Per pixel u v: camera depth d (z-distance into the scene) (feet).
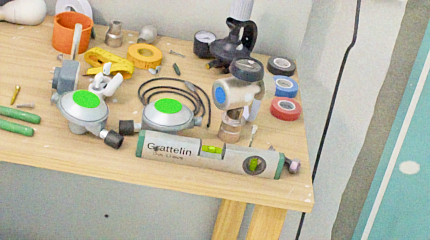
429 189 7.011
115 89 5.469
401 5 6.485
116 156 5.181
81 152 5.148
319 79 6.781
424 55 6.514
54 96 5.257
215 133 5.548
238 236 7.223
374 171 7.188
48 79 5.658
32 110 5.370
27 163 5.077
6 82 5.544
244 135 5.591
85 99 5.183
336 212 7.376
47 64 5.788
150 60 5.958
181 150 5.188
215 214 7.118
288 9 6.266
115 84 5.461
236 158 5.220
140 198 7.047
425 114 6.686
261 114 5.811
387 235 7.231
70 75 5.386
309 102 6.878
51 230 7.204
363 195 7.301
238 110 5.401
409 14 6.526
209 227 7.180
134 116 5.524
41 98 5.484
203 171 5.229
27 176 6.952
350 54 6.678
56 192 7.023
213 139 5.495
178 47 6.268
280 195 5.191
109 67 5.525
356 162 7.147
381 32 6.590
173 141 5.159
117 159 5.162
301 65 6.725
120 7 6.264
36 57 5.827
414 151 6.844
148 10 6.274
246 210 7.098
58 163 5.075
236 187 5.171
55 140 5.188
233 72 5.269
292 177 5.348
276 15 6.289
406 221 7.161
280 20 6.307
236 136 5.480
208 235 7.219
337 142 7.050
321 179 7.219
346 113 6.923
